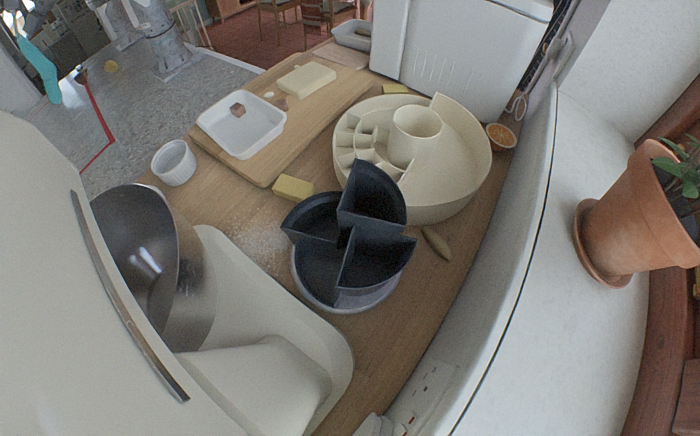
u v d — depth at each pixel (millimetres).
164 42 647
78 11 1853
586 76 287
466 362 158
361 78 539
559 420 116
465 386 140
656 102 217
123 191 208
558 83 350
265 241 369
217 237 333
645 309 152
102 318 60
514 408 127
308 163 446
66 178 105
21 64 1560
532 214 212
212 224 380
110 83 772
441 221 394
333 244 282
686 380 66
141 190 211
